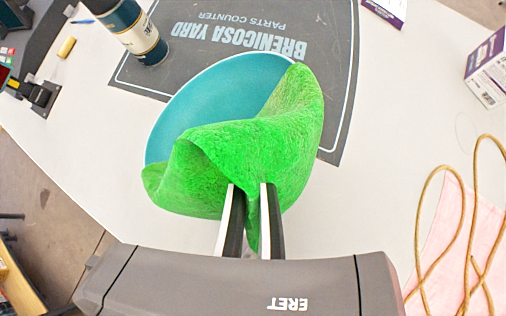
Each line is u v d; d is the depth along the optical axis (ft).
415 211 0.418
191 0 1.309
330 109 0.762
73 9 2.089
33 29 1.904
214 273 0.172
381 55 0.629
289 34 0.925
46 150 1.683
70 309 3.770
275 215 0.257
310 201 0.742
